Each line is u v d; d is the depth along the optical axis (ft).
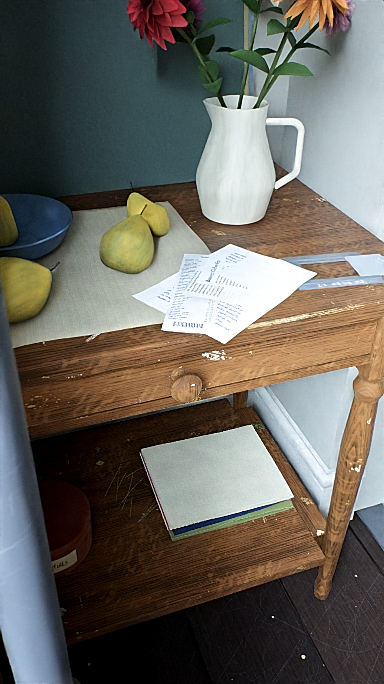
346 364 2.908
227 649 3.856
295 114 3.903
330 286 2.697
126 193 3.549
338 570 4.331
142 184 3.623
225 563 3.753
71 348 2.298
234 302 2.569
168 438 4.628
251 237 3.102
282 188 3.655
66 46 3.207
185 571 3.703
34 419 2.459
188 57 3.432
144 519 4.012
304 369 2.829
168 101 3.489
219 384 2.699
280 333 2.516
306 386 4.440
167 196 3.523
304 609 4.085
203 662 3.801
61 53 3.212
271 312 2.528
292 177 3.153
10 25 3.087
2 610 0.787
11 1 3.049
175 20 2.466
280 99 3.952
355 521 4.681
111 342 2.334
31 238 2.989
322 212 3.375
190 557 3.784
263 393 5.055
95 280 2.713
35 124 3.303
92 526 3.960
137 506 4.098
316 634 3.945
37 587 0.774
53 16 3.135
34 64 3.190
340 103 3.423
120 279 2.724
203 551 3.821
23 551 0.725
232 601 4.124
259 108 2.921
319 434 4.382
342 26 2.876
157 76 3.416
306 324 2.538
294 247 3.019
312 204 3.464
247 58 2.695
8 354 0.595
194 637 3.920
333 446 4.222
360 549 4.476
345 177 3.505
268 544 3.871
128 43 3.301
